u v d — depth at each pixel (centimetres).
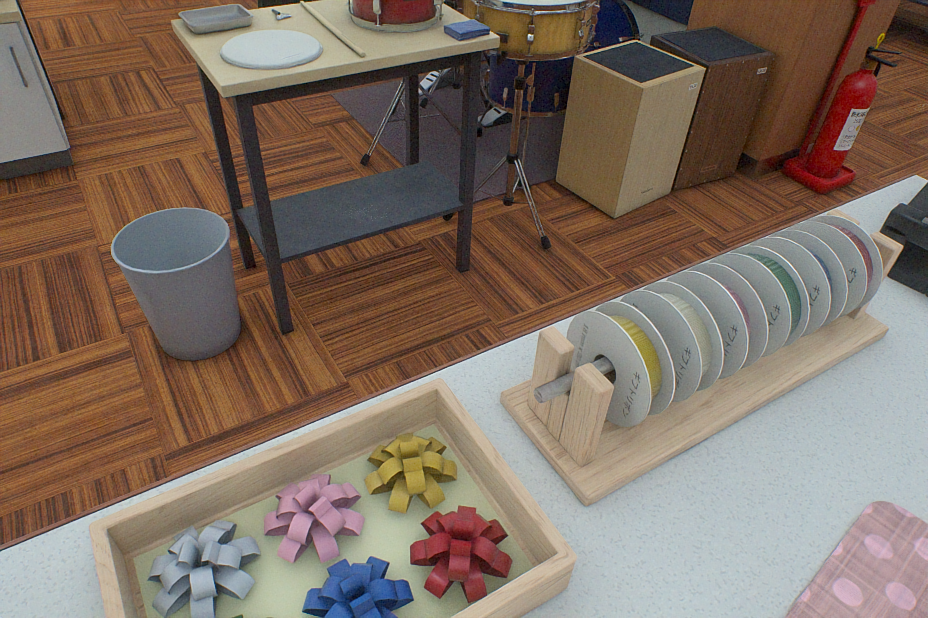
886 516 41.5
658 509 41.4
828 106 250.9
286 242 168.9
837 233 48.5
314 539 36.9
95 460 146.5
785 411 47.9
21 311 181.4
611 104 208.4
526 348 51.7
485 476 41.0
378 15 150.6
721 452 44.9
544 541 36.3
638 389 39.8
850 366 51.7
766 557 39.2
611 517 40.8
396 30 154.0
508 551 38.3
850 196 247.4
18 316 179.9
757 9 228.8
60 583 36.3
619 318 41.9
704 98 219.8
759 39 231.7
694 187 247.5
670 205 237.2
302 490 37.7
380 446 42.1
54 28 341.3
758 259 46.3
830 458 44.9
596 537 39.7
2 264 196.2
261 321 182.5
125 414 156.4
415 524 39.3
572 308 192.3
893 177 259.9
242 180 237.5
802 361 50.2
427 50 147.4
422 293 194.5
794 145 254.8
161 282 149.4
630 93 200.7
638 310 44.2
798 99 237.1
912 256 61.3
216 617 34.8
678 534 40.1
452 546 35.6
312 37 146.7
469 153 175.7
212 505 38.6
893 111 307.8
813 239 47.8
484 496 41.0
